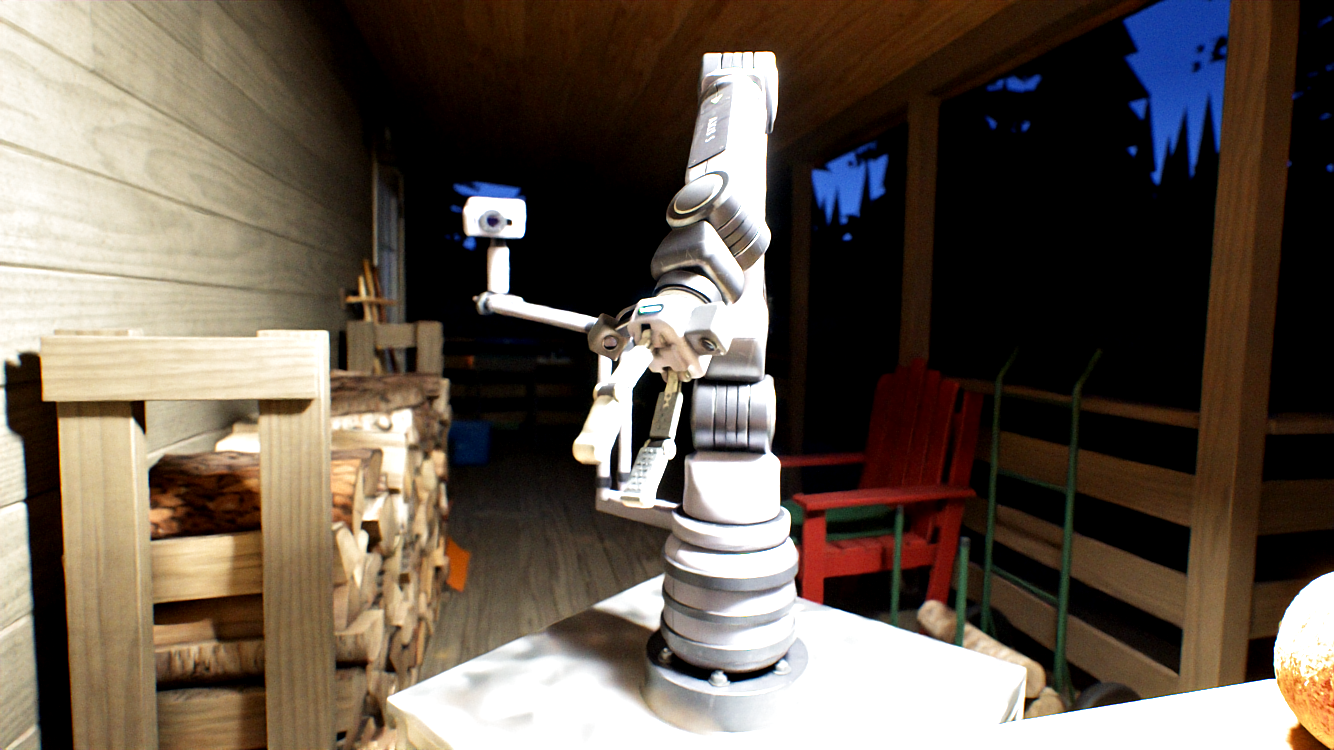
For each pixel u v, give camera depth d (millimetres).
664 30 2619
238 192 1664
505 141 4545
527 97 3587
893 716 753
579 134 4200
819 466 5258
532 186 6021
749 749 690
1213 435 1529
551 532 3496
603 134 4148
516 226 1023
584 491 4339
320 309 2369
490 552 3178
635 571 2980
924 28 2385
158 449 1302
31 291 956
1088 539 1911
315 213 2303
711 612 731
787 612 765
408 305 4335
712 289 421
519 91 3503
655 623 974
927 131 2667
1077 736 460
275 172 1919
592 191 5975
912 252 2710
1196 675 1567
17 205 928
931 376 2352
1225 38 9739
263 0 1822
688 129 3873
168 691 1047
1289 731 470
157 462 1207
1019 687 834
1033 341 1900
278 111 1940
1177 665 2238
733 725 715
